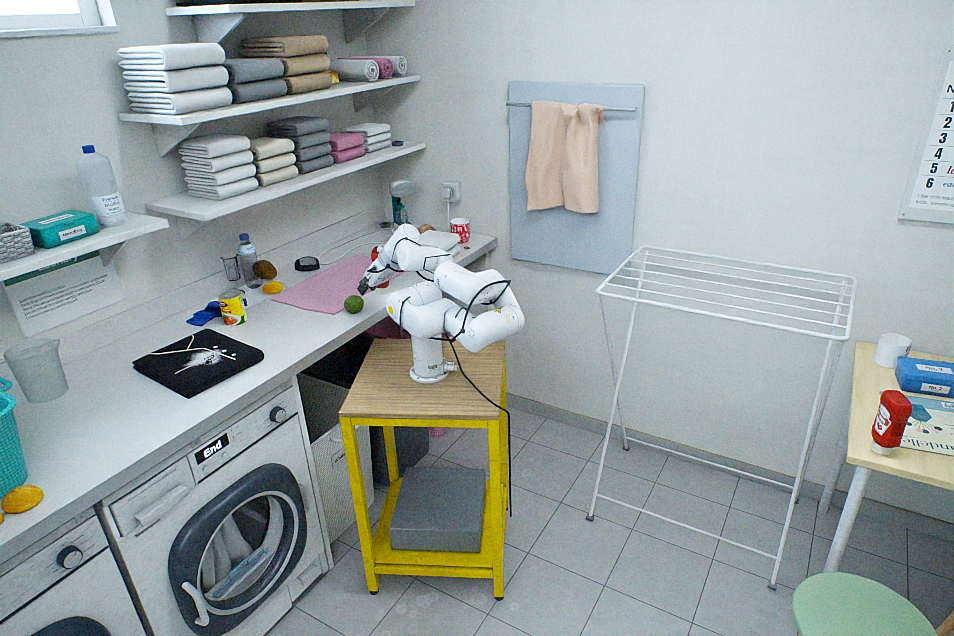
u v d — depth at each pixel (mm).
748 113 2068
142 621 1658
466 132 2653
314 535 2141
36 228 1618
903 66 1810
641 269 2369
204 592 1878
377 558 2133
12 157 1676
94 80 1812
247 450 1796
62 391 1748
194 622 1703
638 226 2427
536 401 3062
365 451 2438
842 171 1997
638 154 2288
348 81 2472
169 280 2149
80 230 1696
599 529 2408
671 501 2527
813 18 1874
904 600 1566
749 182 2154
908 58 1797
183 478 1617
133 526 1518
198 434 1594
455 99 2616
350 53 2662
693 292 2420
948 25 1724
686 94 2143
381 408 1839
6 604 1297
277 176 2161
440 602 2140
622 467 2723
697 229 2313
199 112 1826
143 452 1487
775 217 2156
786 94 1990
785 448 2486
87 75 1794
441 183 2777
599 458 2782
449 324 1751
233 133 2248
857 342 2147
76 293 1885
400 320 1784
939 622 2001
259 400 1788
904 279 2030
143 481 1517
